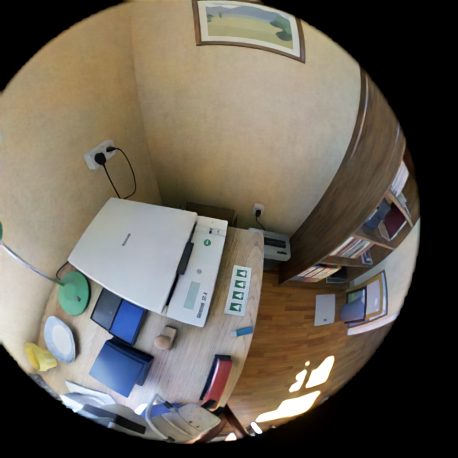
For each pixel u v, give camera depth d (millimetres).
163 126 638
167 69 379
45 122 176
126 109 482
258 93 386
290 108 378
